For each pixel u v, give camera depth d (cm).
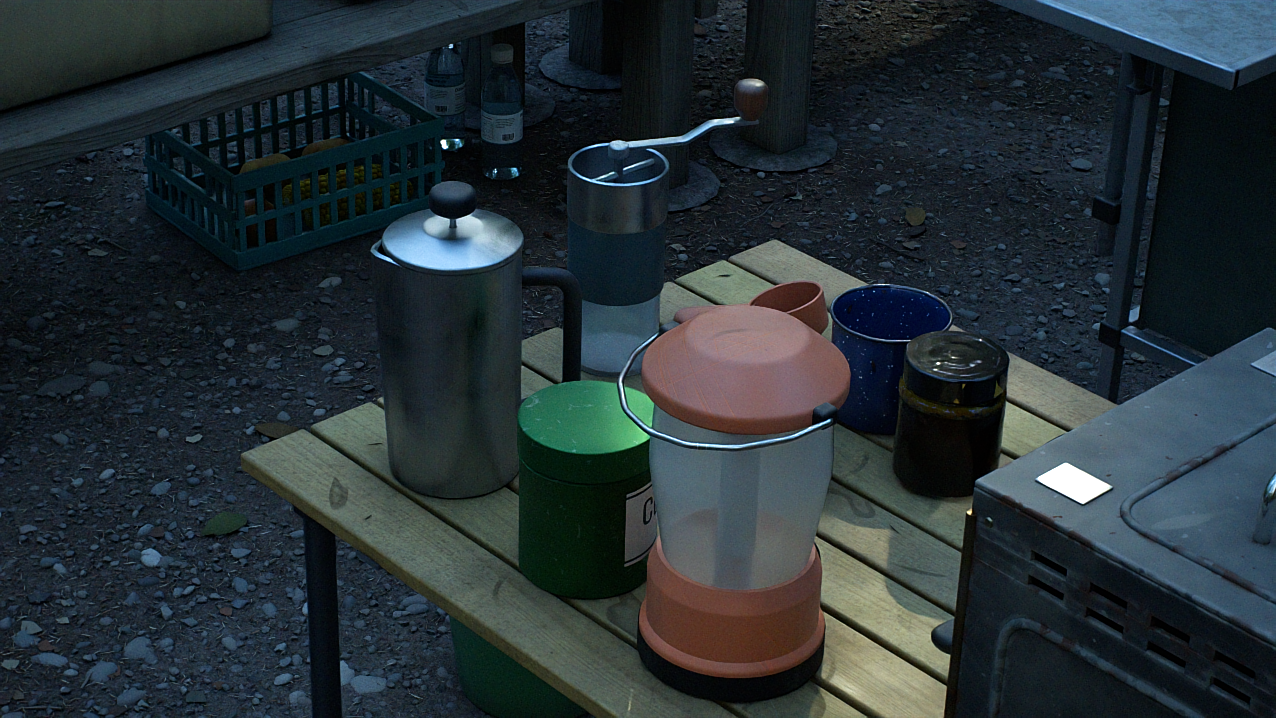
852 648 155.2
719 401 140.3
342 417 178.2
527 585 160.3
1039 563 119.9
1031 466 122.4
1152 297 309.4
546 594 159.5
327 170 379.3
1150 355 309.2
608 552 157.4
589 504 155.4
